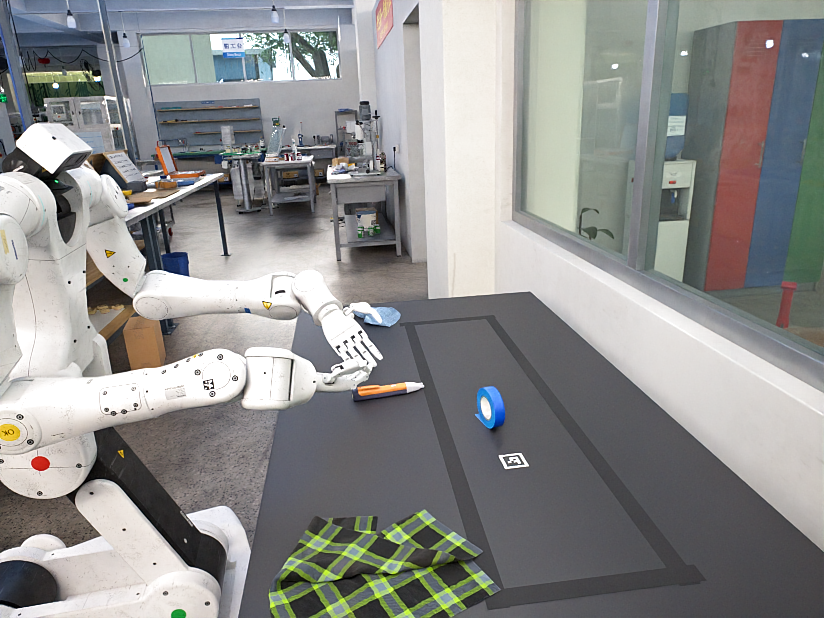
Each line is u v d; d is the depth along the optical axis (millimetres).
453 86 2279
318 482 944
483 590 714
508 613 681
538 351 1420
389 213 7608
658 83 1279
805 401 857
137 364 3257
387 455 1011
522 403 1170
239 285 1364
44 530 2019
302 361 963
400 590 720
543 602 695
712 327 1132
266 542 814
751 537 784
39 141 893
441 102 2350
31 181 882
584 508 855
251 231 7440
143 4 9375
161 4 9408
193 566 1190
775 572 724
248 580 747
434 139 2581
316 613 690
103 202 1164
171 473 2319
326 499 900
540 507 861
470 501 881
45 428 845
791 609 670
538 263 1963
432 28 2414
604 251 1617
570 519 833
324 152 11896
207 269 5577
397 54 5376
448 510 863
